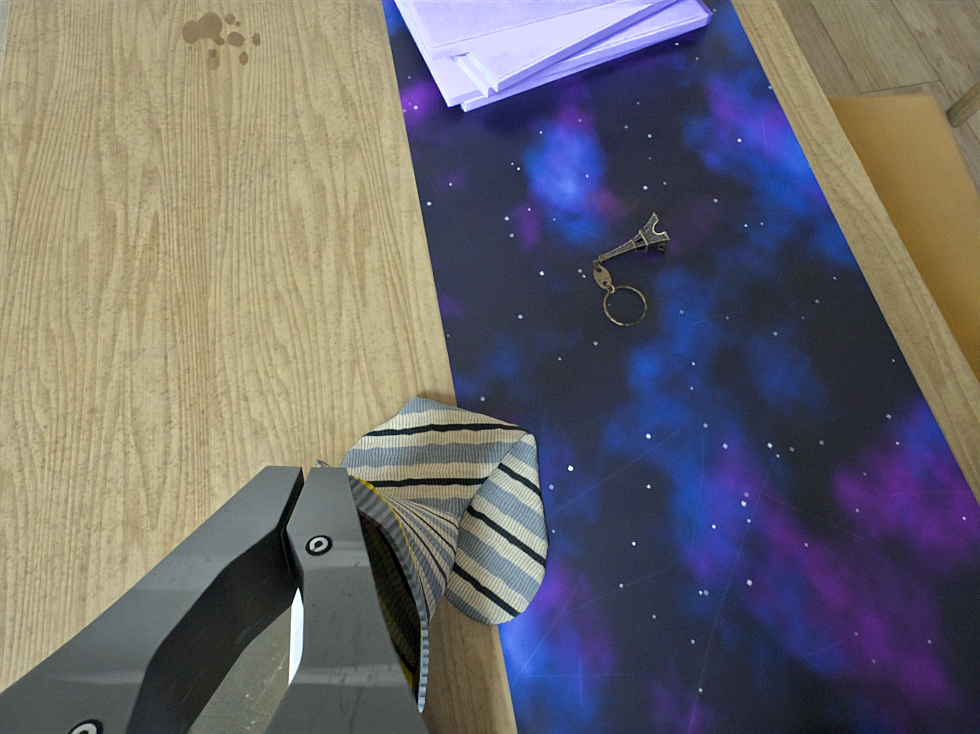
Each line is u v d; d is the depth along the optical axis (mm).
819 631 345
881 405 396
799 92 497
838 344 412
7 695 101
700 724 327
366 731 96
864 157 823
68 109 484
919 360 409
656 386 400
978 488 377
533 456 378
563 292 426
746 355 408
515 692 332
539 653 339
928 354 411
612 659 339
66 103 486
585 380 401
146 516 366
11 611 347
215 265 432
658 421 391
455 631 344
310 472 148
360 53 510
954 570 358
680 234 444
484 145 474
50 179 459
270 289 425
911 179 810
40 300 420
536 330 414
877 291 428
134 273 429
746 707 331
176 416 390
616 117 485
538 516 365
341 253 437
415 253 437
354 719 98
